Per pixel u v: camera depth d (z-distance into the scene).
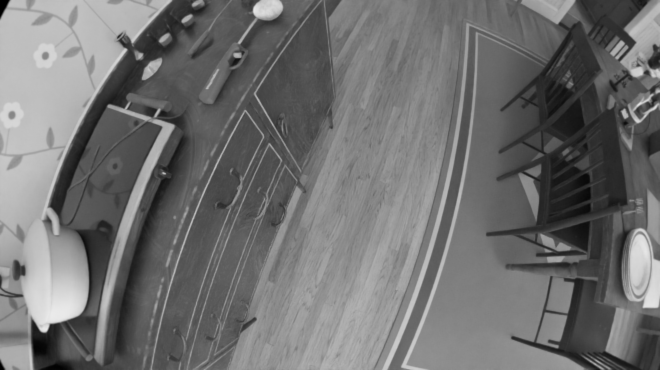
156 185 0.352
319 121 1.003
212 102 0.409
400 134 1.379
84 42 0.311
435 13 1.703
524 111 1.391
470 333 1.047
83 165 0.347
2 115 0.158
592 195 0.617
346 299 1.152
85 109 0.392
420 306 1.113
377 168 1.329
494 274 1.125
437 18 1.681
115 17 0.361
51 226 0.230
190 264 0.430
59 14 0.204
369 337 1.090
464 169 1.296
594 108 0.648
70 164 0.369
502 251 1.156
